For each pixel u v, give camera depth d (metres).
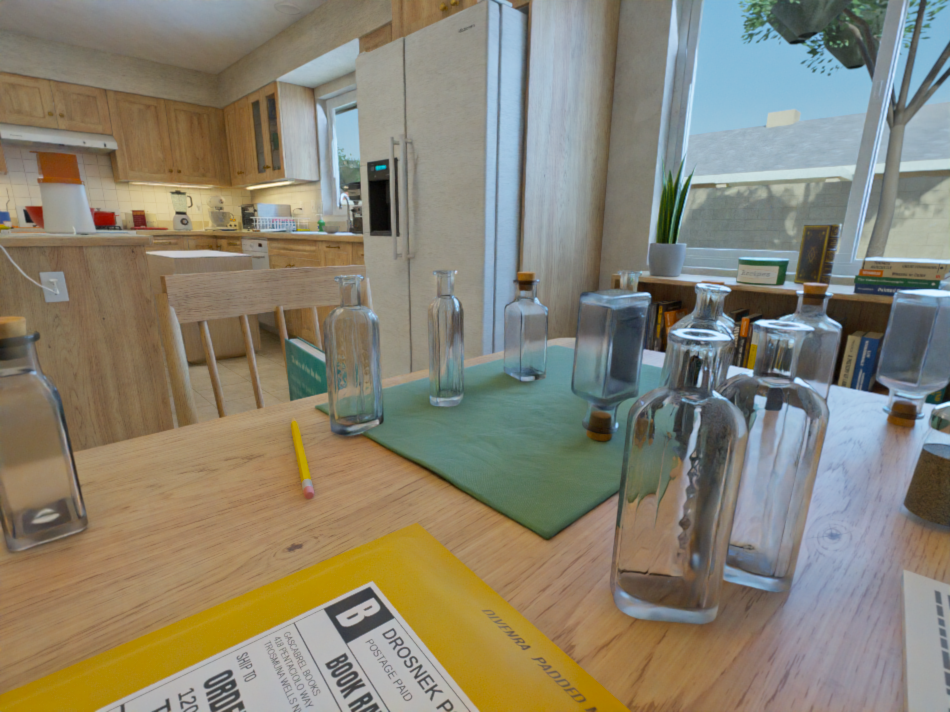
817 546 0.315
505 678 0.190
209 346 0.813
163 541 0.312
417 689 0.184
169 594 0.267
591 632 0.245
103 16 3.547
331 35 3.291
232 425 0.496
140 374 2.124
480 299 1.995
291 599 0.230
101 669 0.194
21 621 0.248
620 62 2.242
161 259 3.392
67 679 0.211
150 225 4.864
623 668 0.225
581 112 2.149
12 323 0.290
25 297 1.819
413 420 0.507
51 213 1.922
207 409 2.598
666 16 2.066
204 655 0.199
